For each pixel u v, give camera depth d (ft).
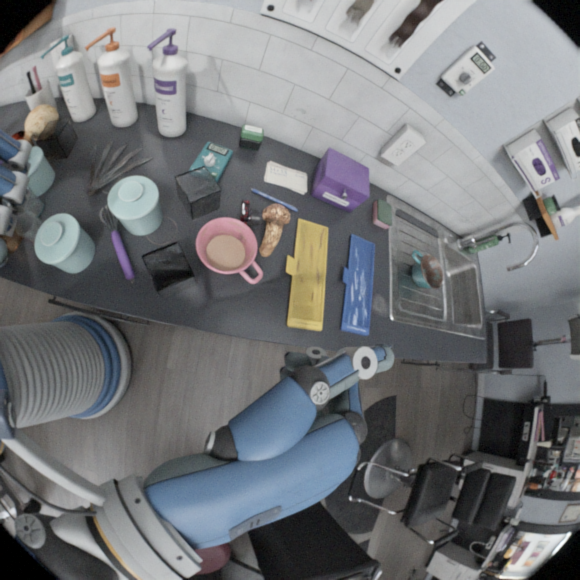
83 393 2.173
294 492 0.381
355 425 0.488
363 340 1.918
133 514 0.237
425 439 5.630
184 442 3.531
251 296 1.632
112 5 0.535
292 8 0.854
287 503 0.385
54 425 2.584
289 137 2.031
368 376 0.585
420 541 4.716
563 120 0.791
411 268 2.412
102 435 2.968
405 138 1.688
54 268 1.124
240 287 1.616
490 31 0.584
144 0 0.623
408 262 2.415
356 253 2.064
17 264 0.988
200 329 1.446
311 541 2.176
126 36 0.898
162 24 0.890
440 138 1.676
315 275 1.836
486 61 0.810
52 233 0.908
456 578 2.729
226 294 1.566
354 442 0.457
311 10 0.859
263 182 1.903
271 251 1.700
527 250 2.940
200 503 0.294
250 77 1.438
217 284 1.558
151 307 1.354
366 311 1.954
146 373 3.594
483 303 2.977
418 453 5.425
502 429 5.589
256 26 1.011
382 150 1.944
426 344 2.228
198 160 1.630
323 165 1.902
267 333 1.614
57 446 2.477
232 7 0.855
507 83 0.913
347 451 0.438
